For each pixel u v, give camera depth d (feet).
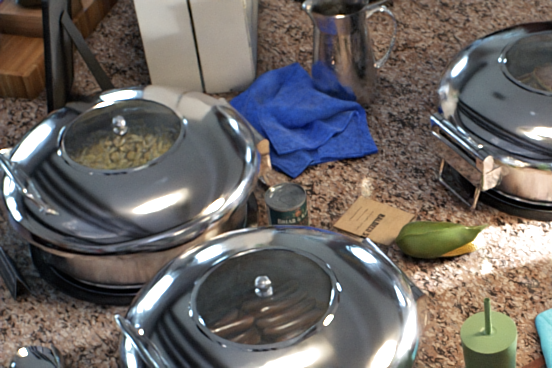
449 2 8.238
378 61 7.333
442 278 6.283
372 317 5.264
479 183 6.449
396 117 7.290
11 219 5.984
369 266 5.512
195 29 7.144
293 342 5.089
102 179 5.900
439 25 8.028
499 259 6.384
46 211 5.839
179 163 6.001
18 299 6.193
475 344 5.200
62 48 7.066
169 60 7.280
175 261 5.584
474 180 6.480
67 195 5.871
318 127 7.071
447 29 7.992
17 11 7.575
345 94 7.194
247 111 7.134
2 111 7.380
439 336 5.987
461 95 6.520
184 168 5.991
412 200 6.733
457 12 8.144
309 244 5.560
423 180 6.858
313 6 7.031
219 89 7.474
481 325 5.273
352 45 7.000
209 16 7.091
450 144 6.549
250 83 7.467
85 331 6.026
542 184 6.480
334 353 5.098
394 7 8.196
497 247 6.451
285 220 6.234
